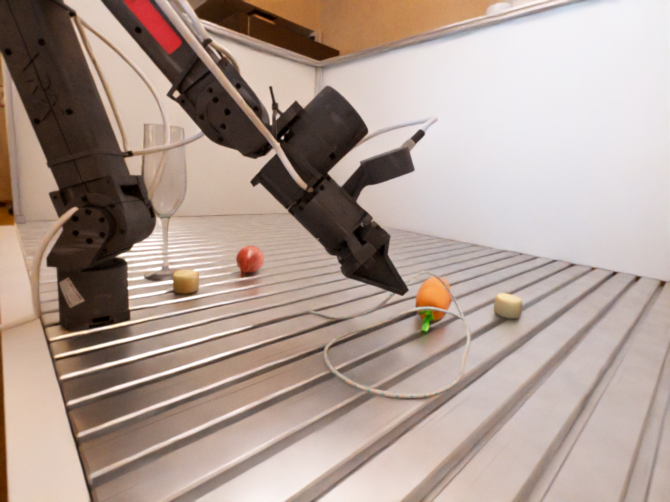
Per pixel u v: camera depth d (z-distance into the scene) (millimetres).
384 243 356
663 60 698
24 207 882
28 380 268
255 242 819
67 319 344
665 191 707
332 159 347
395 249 849
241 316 404
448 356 344
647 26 711
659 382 346
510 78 904
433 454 219
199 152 1153
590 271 795
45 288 448
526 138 885
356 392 276
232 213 1268
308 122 331
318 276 582
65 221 324
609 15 753
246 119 317
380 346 355
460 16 1718
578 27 794
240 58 1195
